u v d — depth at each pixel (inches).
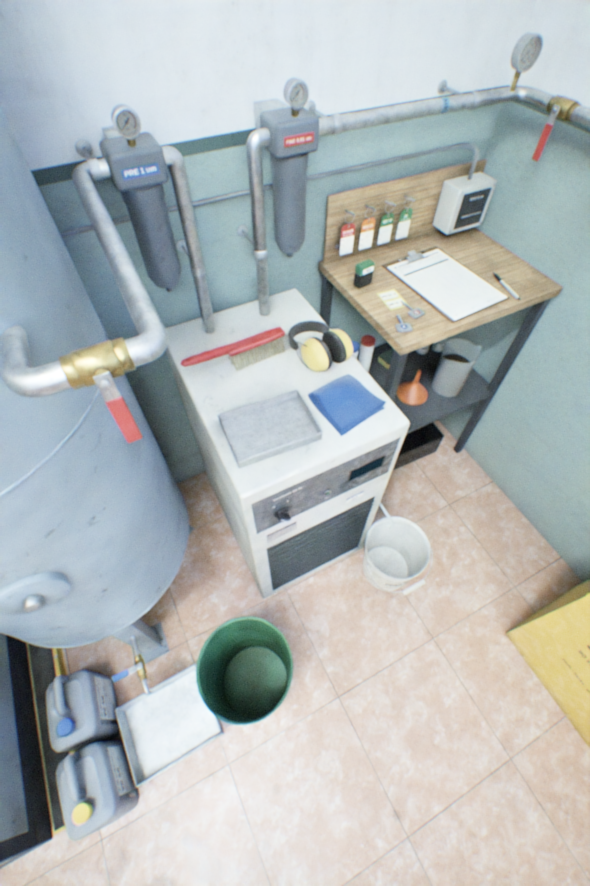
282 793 48.57
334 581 63.24
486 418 69.05
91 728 45.10
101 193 35.44
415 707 53.68
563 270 48.02
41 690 54.32
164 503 40.36
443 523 68.83
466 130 47.41
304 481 37.03
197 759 50.43
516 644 57.25
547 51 40.78
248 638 53.14
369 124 36.43
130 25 28.58
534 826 46.72
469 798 48.26
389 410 39.22
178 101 33.14
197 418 43.21
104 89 30.50
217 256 44.87
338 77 37.21
